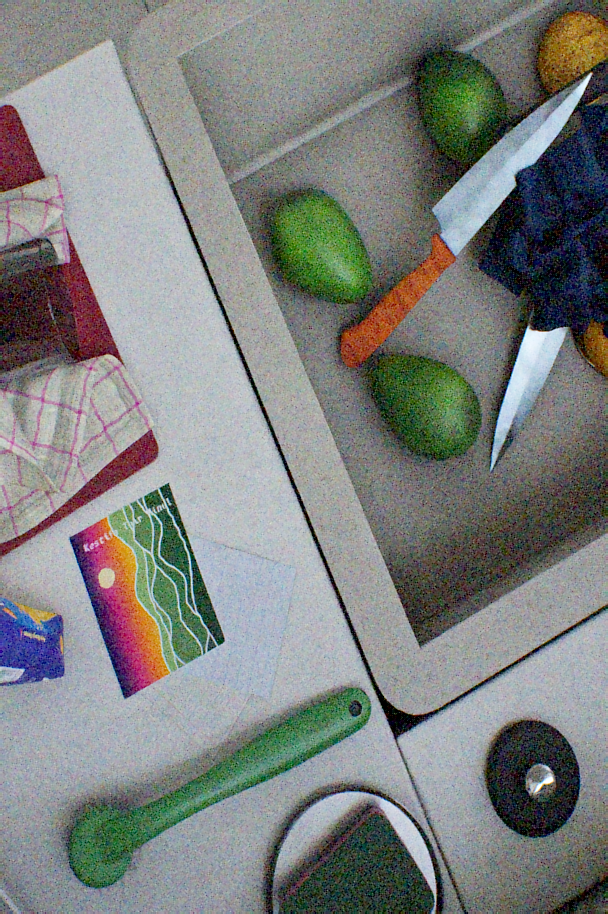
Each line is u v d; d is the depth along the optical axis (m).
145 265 0.633
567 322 0.771
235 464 0.614
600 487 0.786
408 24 0.768
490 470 0.788
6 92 1.619
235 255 0.629
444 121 0.772
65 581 0.605
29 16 1.638
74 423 0.606
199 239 0.631
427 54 0.826
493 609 0.596
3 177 0.638
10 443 0.559
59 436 0.608
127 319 0.628
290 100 0.774
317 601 0.602
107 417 0.613
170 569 0.603
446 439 0.730
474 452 0.791
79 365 0.602
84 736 0.591
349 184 0.825
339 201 0.823
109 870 0.546
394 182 0.825
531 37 0.842
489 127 0.767
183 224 0.637
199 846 0.582
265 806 0.585
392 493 0.787
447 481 0.788
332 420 0.796
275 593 0.601
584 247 0.758
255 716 0.592
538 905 0.575
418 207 0.821
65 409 0.604
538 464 0.790
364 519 0.604
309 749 0.572
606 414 0.795
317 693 0.594
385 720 0.592
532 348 0.780
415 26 0.776
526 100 0.834
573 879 0.577
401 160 0.827
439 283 0.812
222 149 0.784
